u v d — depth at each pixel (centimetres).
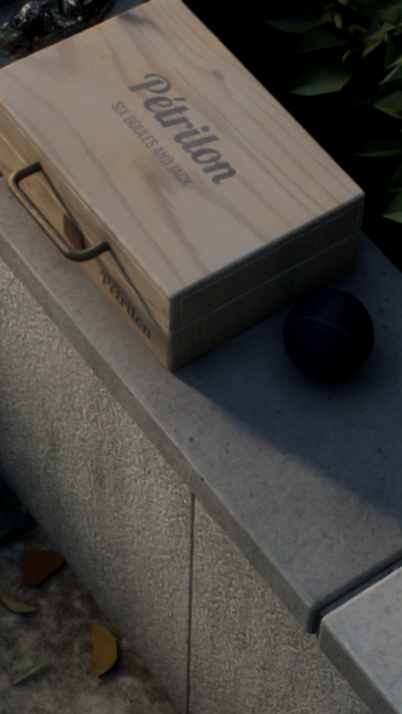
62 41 156.4
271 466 146.4
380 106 174.9
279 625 156.5
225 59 156.9
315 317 145.9
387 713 137.2
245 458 146.6
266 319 154.1
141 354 151.3
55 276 154.9
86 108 152.4
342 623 139.2
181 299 143.6
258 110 153.9
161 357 150.1
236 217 147.4
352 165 227.1
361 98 188.5
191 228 146.3
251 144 151.8
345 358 146.5
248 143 151.8
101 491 179.8
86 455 178.2
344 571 141.7
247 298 149.7
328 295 147.0
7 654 196.6
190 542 165.3
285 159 151.2
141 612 188.5
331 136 227.9
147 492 168.4
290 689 162.1
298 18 192.3
